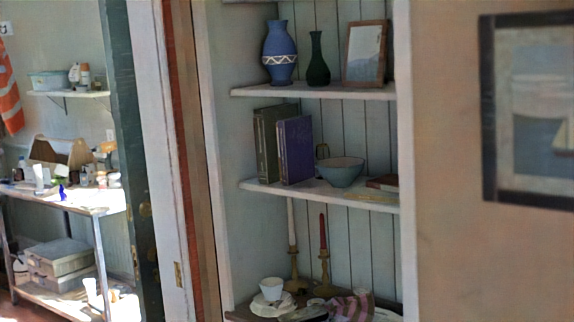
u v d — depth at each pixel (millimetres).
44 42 4319
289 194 1969
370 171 2064
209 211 2075
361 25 1797
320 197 1885
